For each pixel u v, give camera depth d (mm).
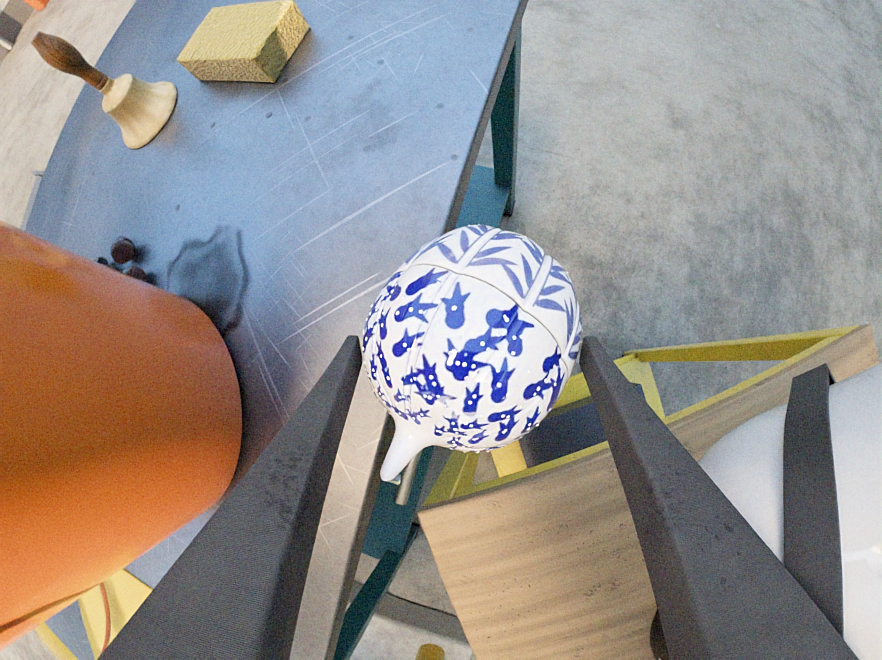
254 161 274
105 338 140
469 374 99
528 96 1132
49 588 86
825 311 952
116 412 136
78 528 105
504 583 269
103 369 133
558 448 812
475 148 262
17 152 1649
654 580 65
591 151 1094
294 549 66
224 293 268
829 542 51
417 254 125
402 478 327
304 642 242
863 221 936
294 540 66
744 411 253
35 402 92
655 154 1066
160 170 290
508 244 113
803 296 969
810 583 51
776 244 993
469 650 904
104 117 317
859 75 943
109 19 1600
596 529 263
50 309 111
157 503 162
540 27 1146
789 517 64
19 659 1448
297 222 263
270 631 50
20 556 73
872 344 235
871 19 921
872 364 234
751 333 992
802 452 71
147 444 154
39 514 85
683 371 1017
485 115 260
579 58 1119
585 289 1072
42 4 1972
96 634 276
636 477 81
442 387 100
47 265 119
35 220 327
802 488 65
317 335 255
